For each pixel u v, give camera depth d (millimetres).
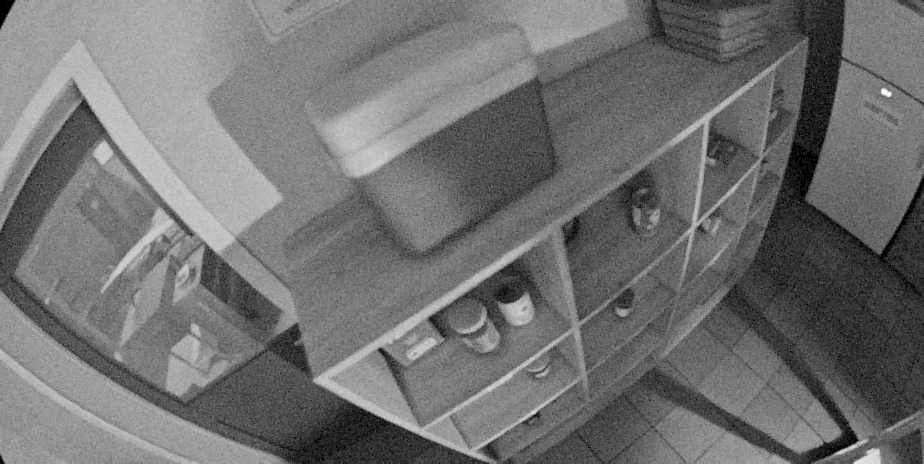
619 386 1590
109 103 406
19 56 199
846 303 1333
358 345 519
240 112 589
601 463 1434
